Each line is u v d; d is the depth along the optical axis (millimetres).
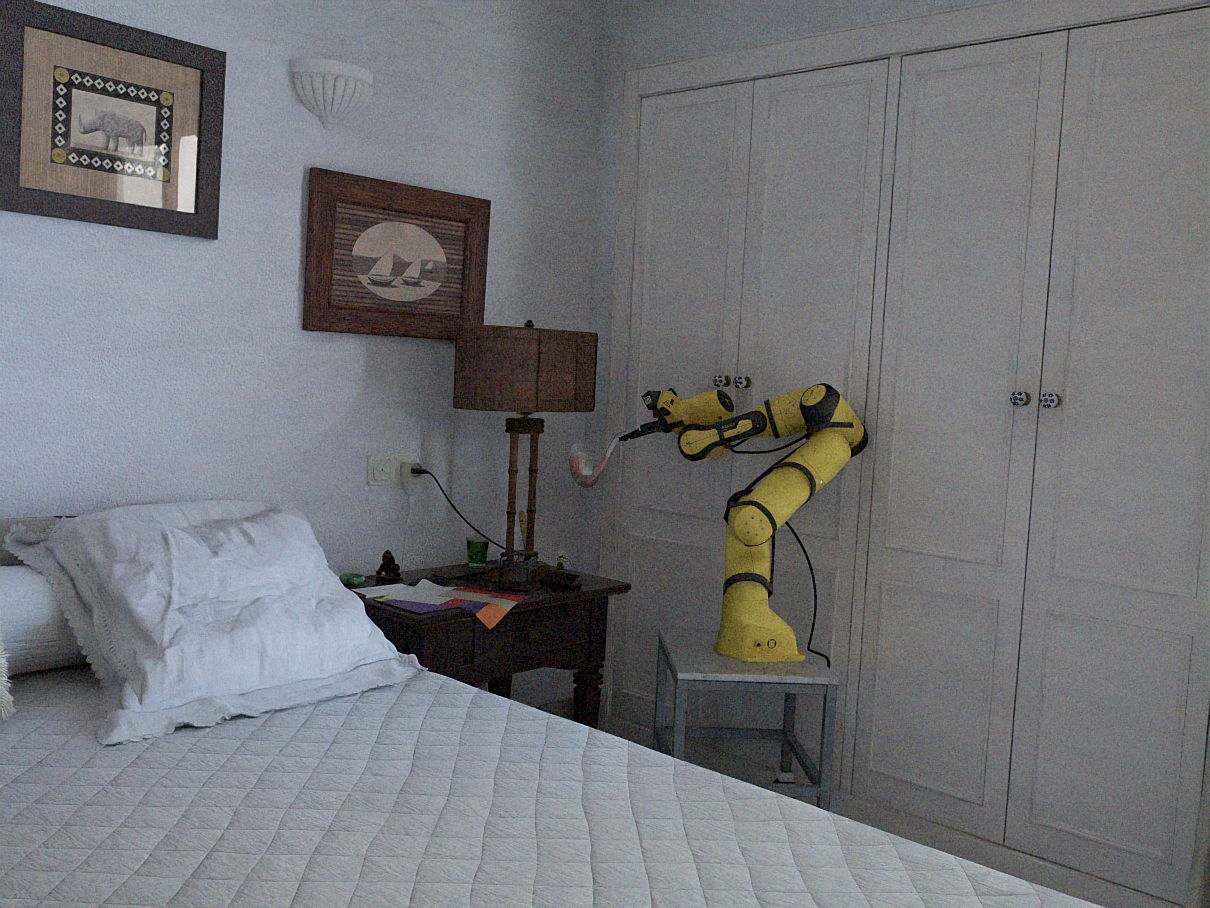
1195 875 2308
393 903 1304
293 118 2774
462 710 2023
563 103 3429
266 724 1898
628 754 1825
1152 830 2479
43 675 2107
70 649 2092
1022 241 2633
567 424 3568
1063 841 2612
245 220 2706
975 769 2753
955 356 2759
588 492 3619
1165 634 2443
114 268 2490
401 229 3018
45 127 2347
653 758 1811
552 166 3420
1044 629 2629
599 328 3567
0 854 1378
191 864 1376
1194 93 2382
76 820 1485
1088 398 2547
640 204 3432
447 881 1365
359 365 2980
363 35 2897
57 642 2067
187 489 2662
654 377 3413
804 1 3026
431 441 3178
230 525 2270
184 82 2549
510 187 3305
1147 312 2457
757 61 3117
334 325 2879
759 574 2756
